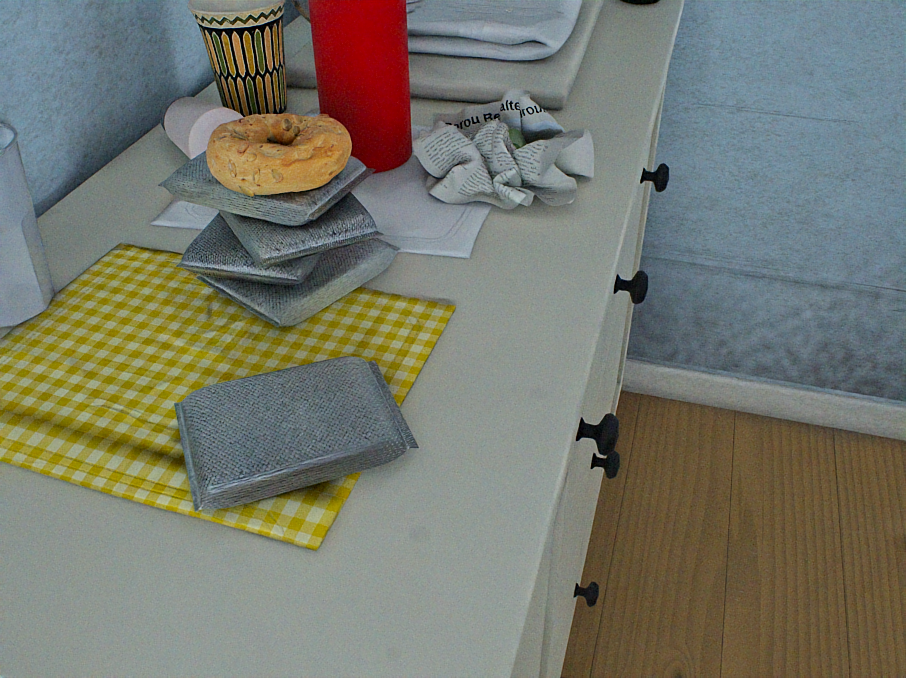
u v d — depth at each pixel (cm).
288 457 45.0
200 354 55.5
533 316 58.5
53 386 53.1
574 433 50.5
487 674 38.0
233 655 38.8
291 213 54.5
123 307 59.5
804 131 139.9
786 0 128.9
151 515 45.2
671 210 155.0
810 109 137.5
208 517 44.8
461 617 40.3
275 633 39.7
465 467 47.7
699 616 138.5
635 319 171.4
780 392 170.4
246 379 50.0
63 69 72.2
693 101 142.1
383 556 43.1
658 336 172.3
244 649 39.1
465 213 68.8
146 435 49.7
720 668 131.2
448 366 54.5
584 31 96.5
